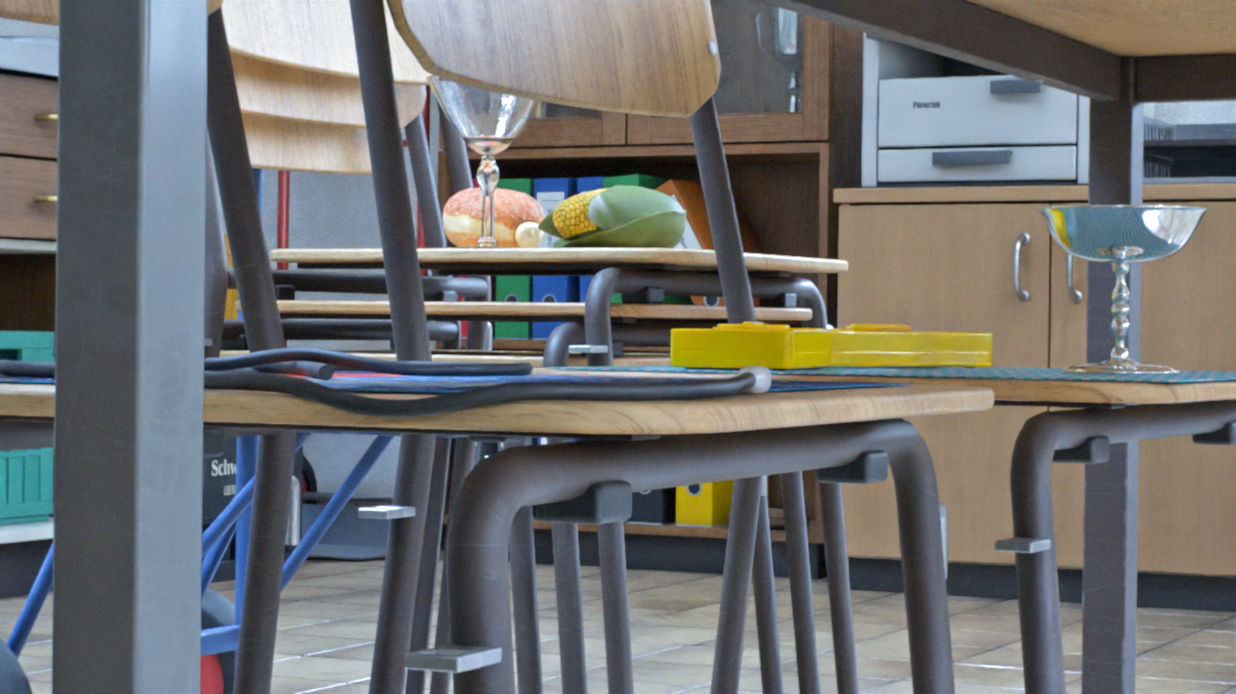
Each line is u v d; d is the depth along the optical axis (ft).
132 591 1.916
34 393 3.104
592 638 12.941
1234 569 14.392
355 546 17.723
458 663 2.619
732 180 17.384
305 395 2.924
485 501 2.736
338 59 7.929
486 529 2.722
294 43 7.716
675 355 4.781
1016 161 15.104
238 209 4.544
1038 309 14.884
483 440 4.991
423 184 8.502
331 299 18.897
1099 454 4.458
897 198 15.233
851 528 15.391
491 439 4.981
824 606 14.593
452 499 8.502
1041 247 14.876
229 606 8.730
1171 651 12.715
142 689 1.920
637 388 2.870
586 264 6.987
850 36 16.292
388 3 4.859
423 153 8.510
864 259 15.352
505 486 2.758
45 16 4.148
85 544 1.935
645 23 5.871
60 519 1.945
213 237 7.124
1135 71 7.662
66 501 1.943
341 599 14.628
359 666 11.778
